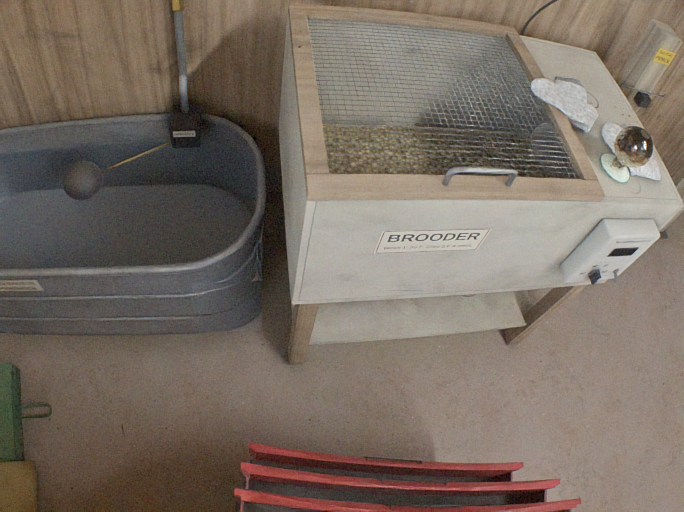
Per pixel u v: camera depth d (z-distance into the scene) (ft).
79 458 3.901
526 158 4.265
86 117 4.279
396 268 3.049
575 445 4.612
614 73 4.482
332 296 3.292
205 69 4.069
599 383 5.027
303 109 2.559
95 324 4.311
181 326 4.535
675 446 4.670
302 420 4.459
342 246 2.738
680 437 4.738
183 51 3.709
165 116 4.287
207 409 4.378
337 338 4.383
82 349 4.456
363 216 2.503
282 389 4.587
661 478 4.442
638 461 4.548
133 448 4.063
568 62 3.400
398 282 3.228
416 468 3.221
